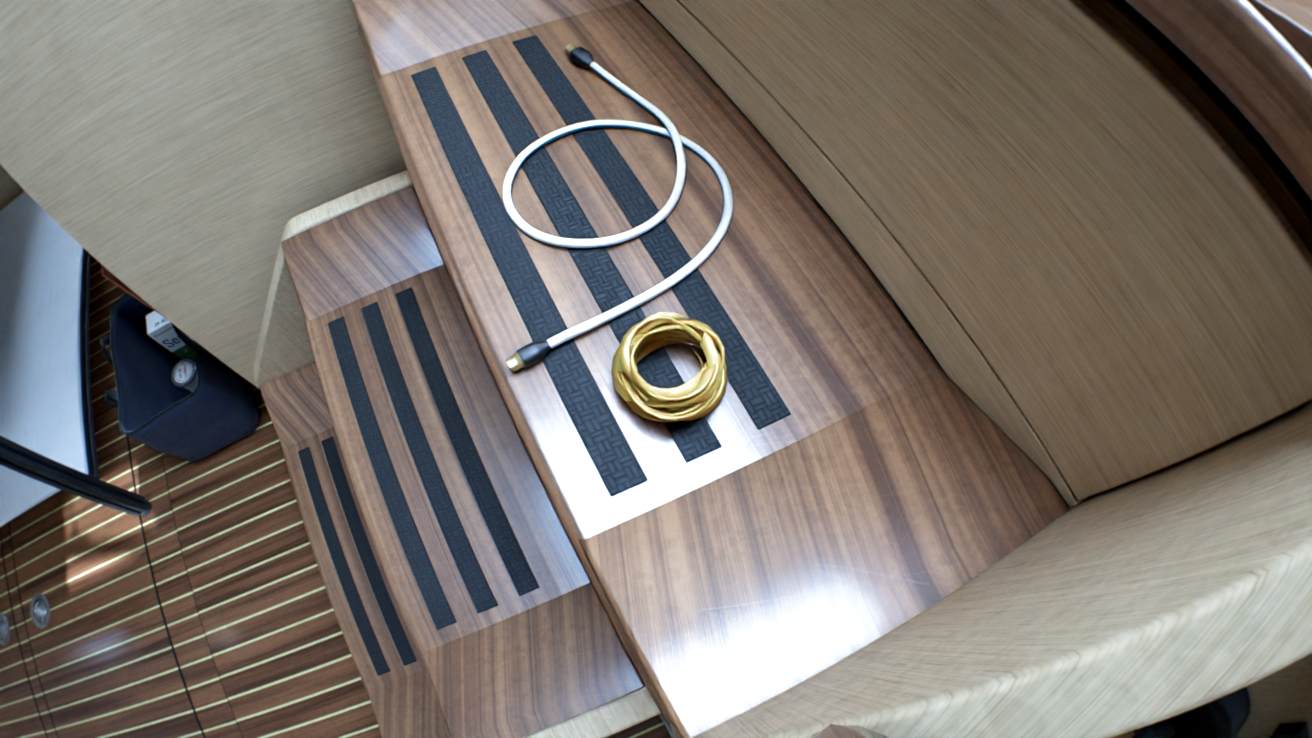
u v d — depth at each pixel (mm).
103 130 486
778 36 363
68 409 1003
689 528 324
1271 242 147
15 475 933
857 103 330
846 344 377
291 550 1149
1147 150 182
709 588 301
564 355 367
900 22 266
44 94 396
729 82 448
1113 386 248
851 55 312
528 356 355
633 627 291
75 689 957
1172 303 201
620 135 440
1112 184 205
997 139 252
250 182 676
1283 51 88
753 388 363
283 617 1093
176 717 977
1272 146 107
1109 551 188
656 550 318
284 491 1197
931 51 259
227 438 1187
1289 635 85
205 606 1085
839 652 274
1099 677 121
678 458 346
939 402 357
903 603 284
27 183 461
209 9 453
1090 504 280
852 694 206
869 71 307
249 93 569
